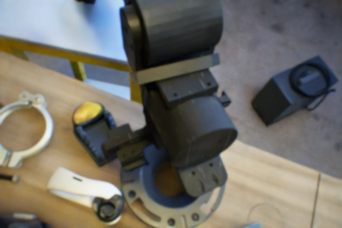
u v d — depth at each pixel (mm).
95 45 692
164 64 269
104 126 639
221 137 263
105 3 740
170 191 612
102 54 685
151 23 219
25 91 622
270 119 1650
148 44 225
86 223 572
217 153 291
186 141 247
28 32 685
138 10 222
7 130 621
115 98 675
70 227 566
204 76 265
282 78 1495
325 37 2017
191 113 254
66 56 716
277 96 1514
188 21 228
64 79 678
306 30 2021
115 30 714
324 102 1824
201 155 278
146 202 505
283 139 1701
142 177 523
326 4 2132
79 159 615
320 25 2052
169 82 259
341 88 1876
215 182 324
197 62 260
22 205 571
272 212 619
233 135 270
